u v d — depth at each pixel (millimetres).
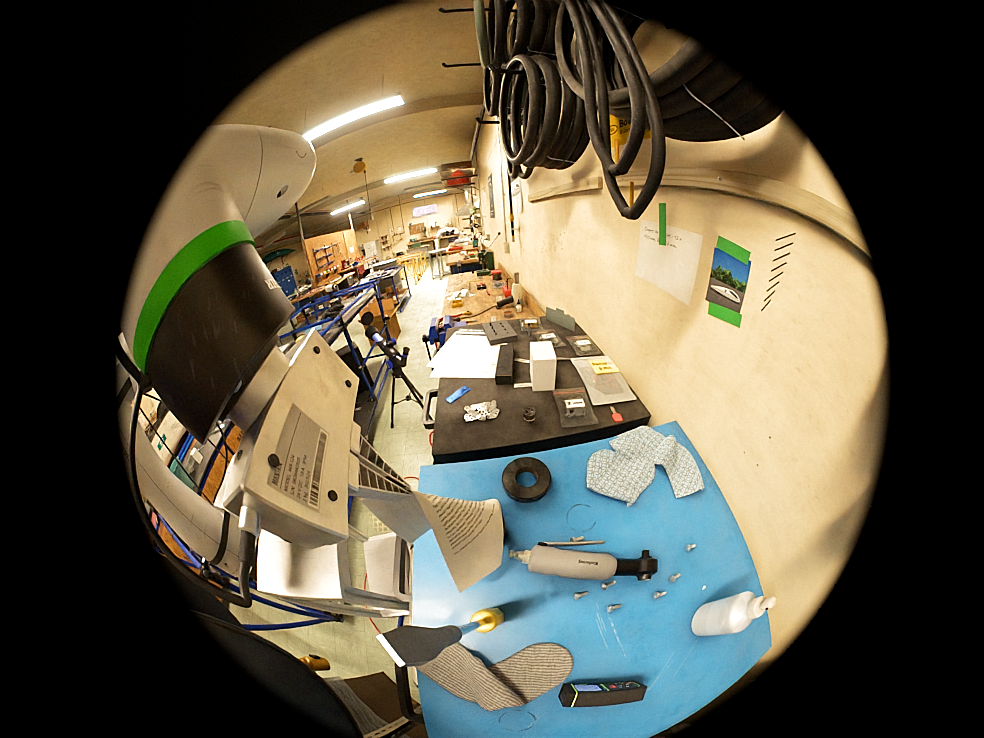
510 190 1368
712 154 161
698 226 282
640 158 334
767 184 91
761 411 230
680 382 443
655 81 69
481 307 1666
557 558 256
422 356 2764
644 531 293
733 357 287
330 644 490
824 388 99
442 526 199
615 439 445
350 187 4289
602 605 215
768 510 183
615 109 184
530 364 670
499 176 1787
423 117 1645
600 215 593
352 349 1622
